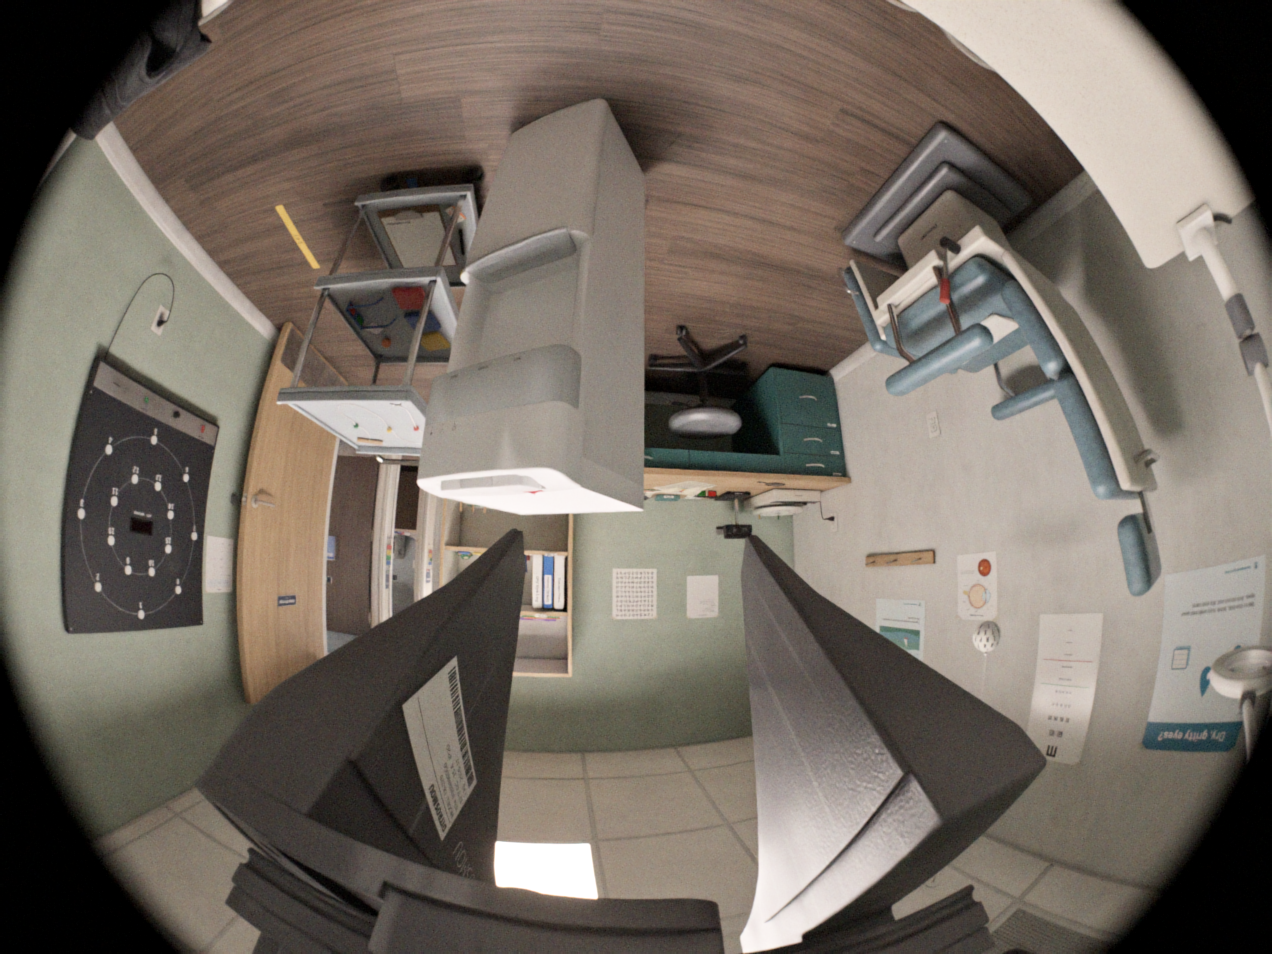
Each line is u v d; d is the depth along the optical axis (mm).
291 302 1450
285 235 1028
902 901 632
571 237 680
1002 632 1092
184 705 764
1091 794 427
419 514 4766
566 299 762
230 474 1368
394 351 1245
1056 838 458
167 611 798
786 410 2245
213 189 632
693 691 2452
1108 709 525
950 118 645
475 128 841
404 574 6714
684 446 2799
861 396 2117
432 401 672
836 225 1230
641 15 536
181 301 837
